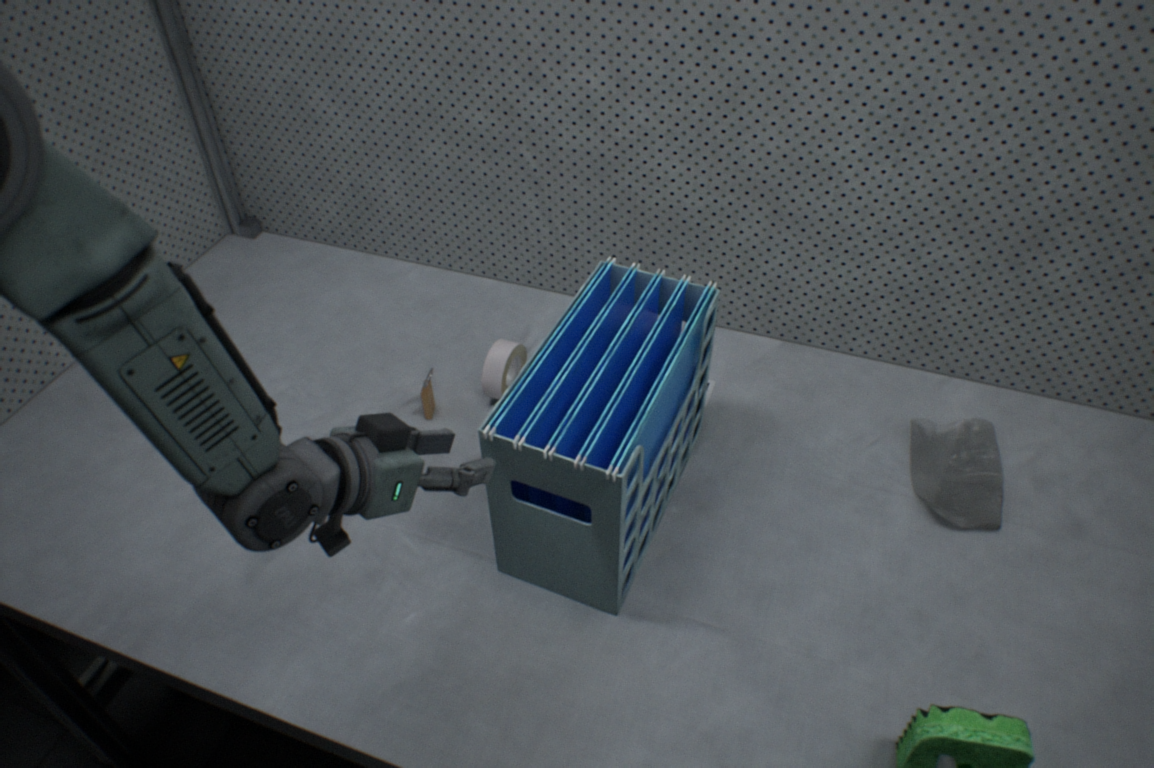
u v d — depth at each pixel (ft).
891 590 3.040
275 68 4.083
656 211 3.868
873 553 3.163
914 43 2.996
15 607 3.018
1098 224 3.186
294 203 4.665
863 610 2.980
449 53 3.694
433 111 3.930
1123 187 3.061
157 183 4.294
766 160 3.507
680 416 3.060
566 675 2.812
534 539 2.867
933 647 2.865
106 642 2.912
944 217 3.394
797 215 3.626
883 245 3.575
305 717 2.707
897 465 3.493
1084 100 2.915
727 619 2.963
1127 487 3.382
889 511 3.312
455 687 2.783
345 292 4.451
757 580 3.082
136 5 3.904
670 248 3.978
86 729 4.405
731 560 3.150
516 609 3.004
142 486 3.453
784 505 3.343
